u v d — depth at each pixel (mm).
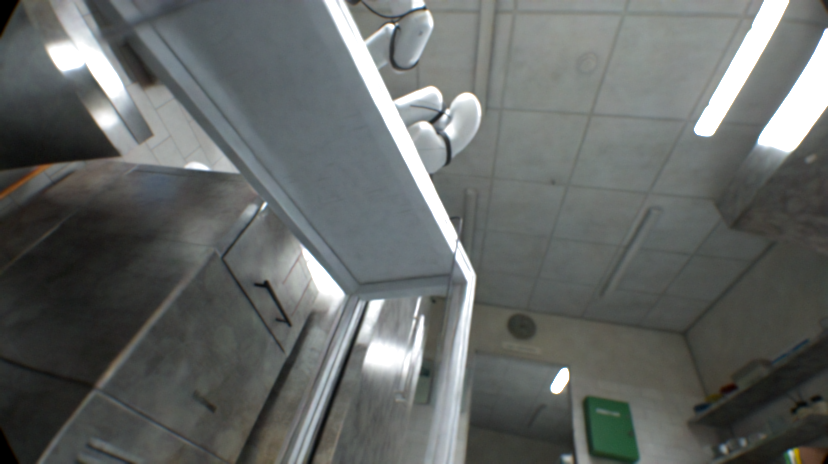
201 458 738
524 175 2799
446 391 700
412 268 942
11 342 562
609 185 2701
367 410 1208
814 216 2224
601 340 3740
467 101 1074
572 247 3228
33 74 607
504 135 2595
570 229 3085
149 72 1136
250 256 818
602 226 2989
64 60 629
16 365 535
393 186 755
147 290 631
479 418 6887
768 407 2603
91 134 705
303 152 740
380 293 991
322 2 493
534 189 2872
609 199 2789
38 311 606
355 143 697
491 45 2187
